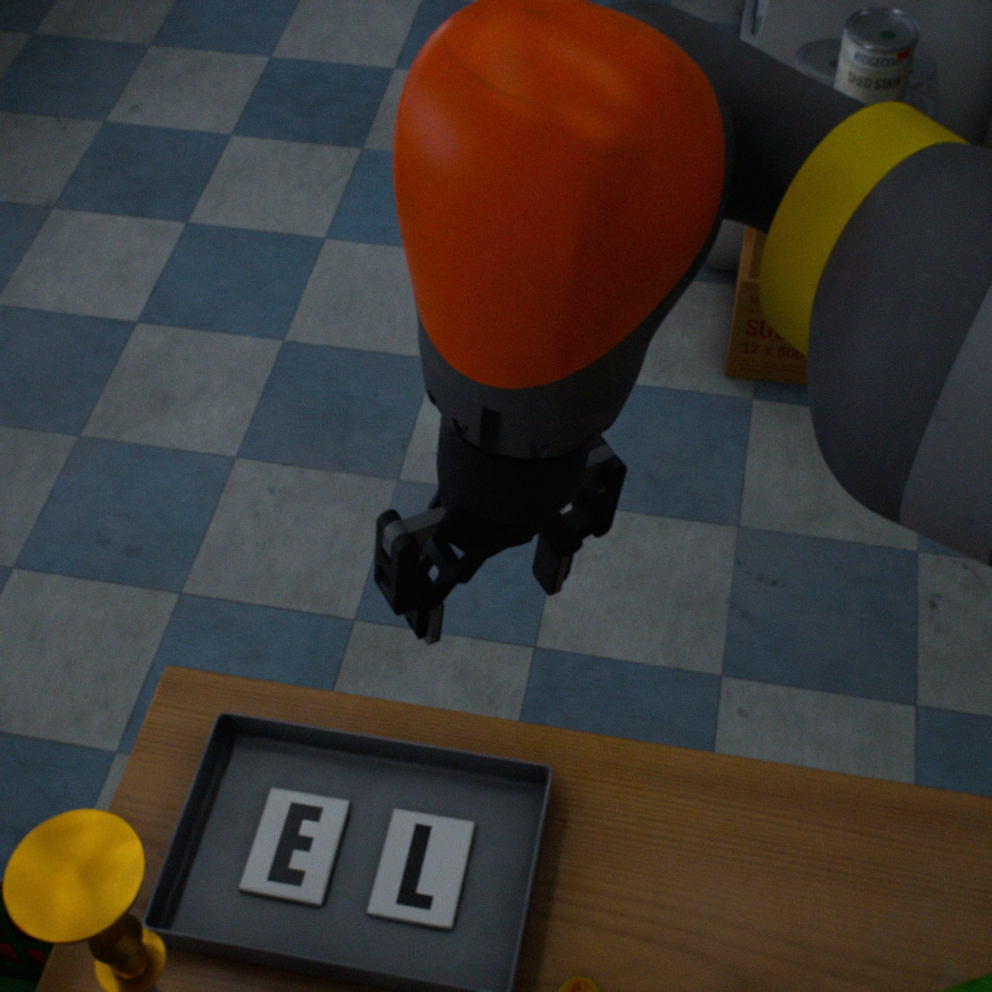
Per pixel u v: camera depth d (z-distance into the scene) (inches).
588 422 23.74
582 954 43.47
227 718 47.61
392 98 122.46
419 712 48.99
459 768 47.19
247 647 87.14
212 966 43.51
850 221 19.36
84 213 113.71
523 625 87.66
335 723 48.79
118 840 34.66
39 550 92.28
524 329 21.15
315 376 101.61
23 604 89.59
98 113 122.13
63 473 96.41
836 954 43.27
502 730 48.46
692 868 45.14
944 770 80.71
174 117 121.50
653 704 83.90
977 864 44.99
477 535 27.61
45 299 107.43
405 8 131.22
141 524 93.44
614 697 84.27
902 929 43.72
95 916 33.44
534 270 19.99
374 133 119.40
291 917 44.28
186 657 86.79
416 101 19.59
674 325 104.00
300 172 116.34
